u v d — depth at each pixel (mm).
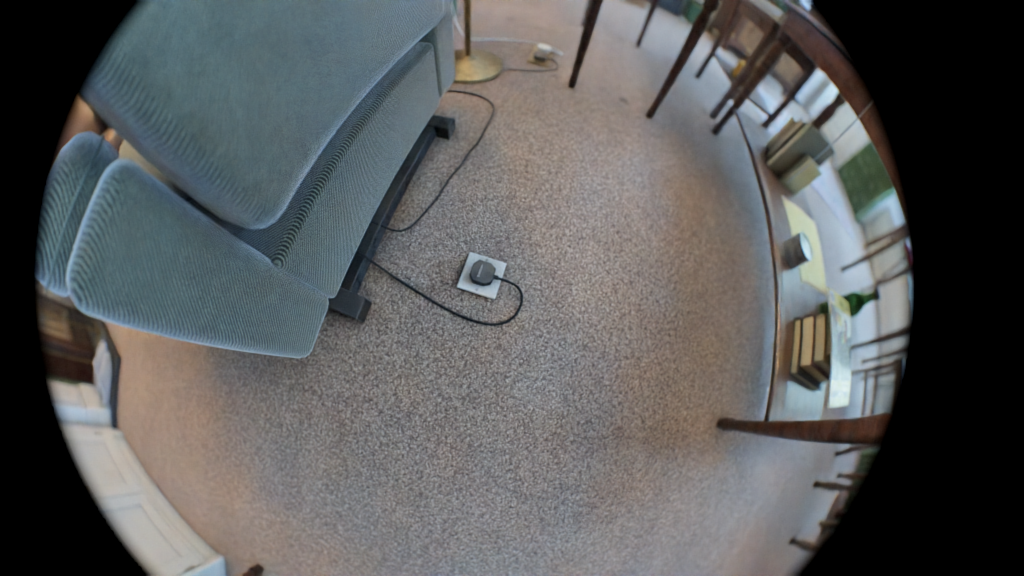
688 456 499
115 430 399
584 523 466
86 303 68
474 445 531
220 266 229
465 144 745
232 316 262
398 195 660
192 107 106
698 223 684
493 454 525
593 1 490
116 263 98
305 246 376
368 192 504
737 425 441
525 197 694
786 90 1066
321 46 194
